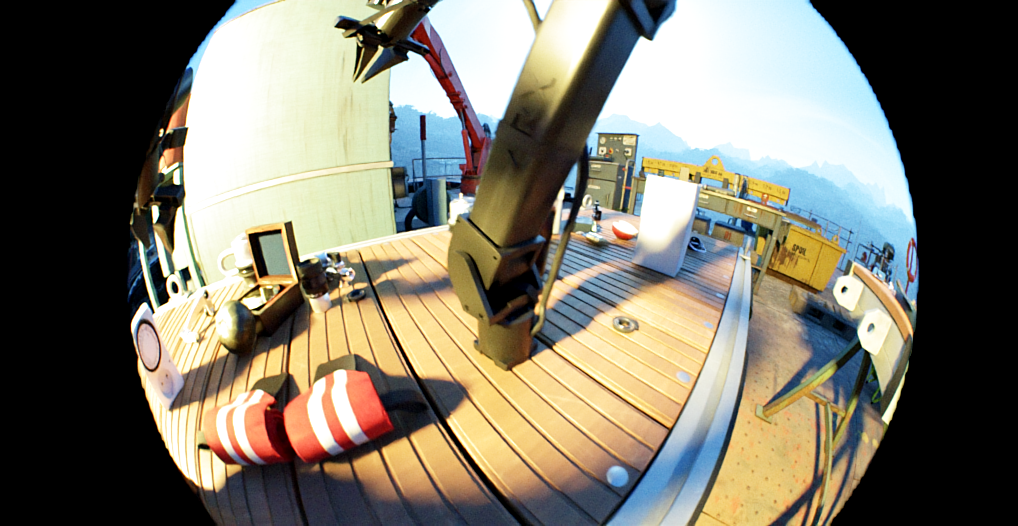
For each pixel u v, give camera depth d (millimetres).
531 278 256
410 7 175
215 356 164
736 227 2670
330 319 286
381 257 499
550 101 122
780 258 1969
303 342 236
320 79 442
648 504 115
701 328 308
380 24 184
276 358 201
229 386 139
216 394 119
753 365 942
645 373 237
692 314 343
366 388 148
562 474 144
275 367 189
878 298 148
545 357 261
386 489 119
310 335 253
